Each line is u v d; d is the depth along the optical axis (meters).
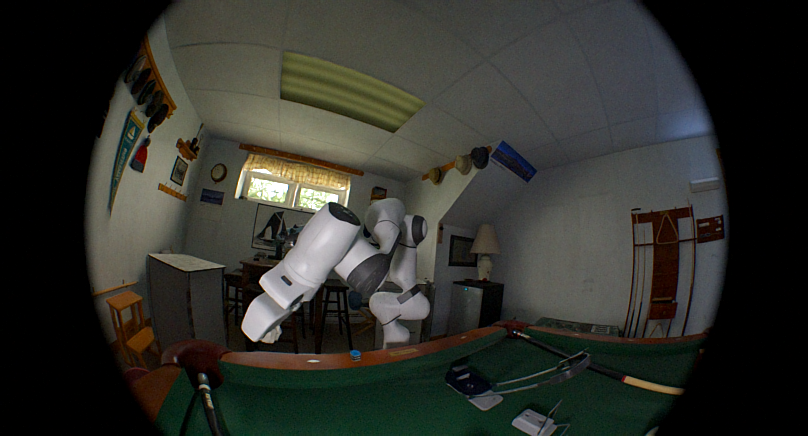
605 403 0.153
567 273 1.717
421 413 0.302
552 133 1.428
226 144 1.849
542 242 2.071
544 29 0.533
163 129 0.645
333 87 1.264
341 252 0.318
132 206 0.424
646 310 0.761
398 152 2.317
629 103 0.635
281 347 1.494
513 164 2.024
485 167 1.883
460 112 1.480
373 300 0.750
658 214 0.795
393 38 0.836
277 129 1.794
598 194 1.486
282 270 0.282
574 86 0.830
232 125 1.555
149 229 0.705
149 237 0.707
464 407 0.317
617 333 0.853
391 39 0.844
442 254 2.441
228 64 0.744
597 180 1.497
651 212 0.877
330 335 2.093
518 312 2.154
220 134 1.672
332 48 0.887
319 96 1.355
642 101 0.513
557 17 0.411
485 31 0.695
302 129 1.841
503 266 2.512
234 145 1.921
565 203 1.856
